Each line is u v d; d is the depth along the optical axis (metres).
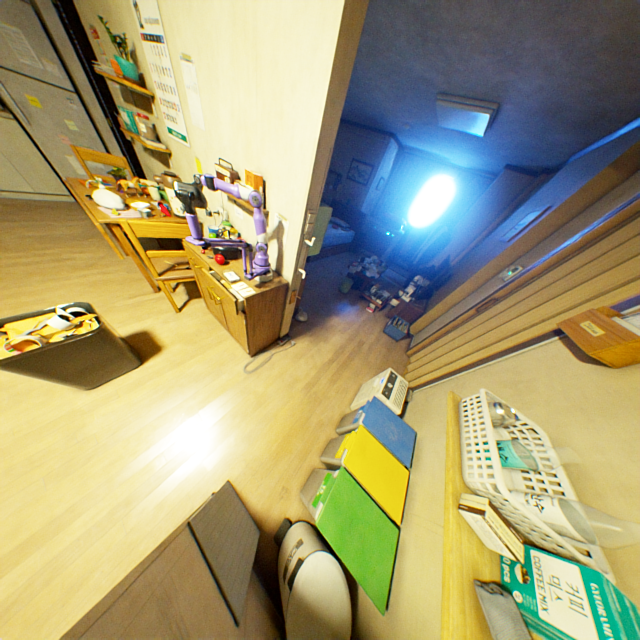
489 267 1.568
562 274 1.011
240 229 1.199
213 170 1.077
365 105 2.397
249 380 1.319
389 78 1.649
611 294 0.684
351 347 1.922
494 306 1.326
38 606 0.573
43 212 1.987
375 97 2.086
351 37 0.474
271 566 0.762
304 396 1.359
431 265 3.539
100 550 0.673
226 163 0.967
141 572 0.322
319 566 0.573
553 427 0.499
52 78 1.691
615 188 1.033
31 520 0.674
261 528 0.829
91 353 0.870
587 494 0.375
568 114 1.240
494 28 0.920
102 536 0.694
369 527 0.602
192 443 0.970
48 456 0.793
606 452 0.393
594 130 1.281
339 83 0.530
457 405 0.593
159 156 1.489
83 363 0.872
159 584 0.339
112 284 1.568
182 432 0.991
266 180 0.836
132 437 0.917
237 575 0.543
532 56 0.975
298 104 0.585
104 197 1.145
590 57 0.874
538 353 0.698
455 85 1.404
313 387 1.438
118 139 2.223
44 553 0.637
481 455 0.415
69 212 2.133
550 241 1.214
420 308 2.273
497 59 1.070
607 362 0.482
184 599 0.365
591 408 0.463
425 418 0.986
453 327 1.629
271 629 0.565
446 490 0.407
